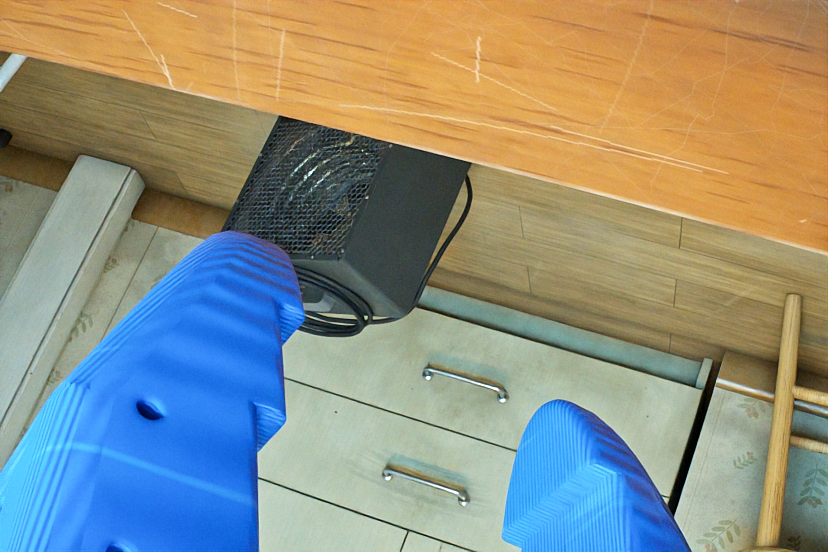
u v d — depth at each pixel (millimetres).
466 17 145
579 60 144
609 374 2282
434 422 2290
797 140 141
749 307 2052
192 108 2166
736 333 2156
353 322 1918
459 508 2209
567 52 144
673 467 2185
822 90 131
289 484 2276
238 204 1957
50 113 2415
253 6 160
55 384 2416
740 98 139
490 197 2054
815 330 2033
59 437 62
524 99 156
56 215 2478
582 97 151
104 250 2471
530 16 140
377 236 1779
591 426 93
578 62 145
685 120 147
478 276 2351
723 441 2170
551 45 144
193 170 2405
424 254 1856
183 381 69
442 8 145
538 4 138
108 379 66
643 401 2249
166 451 65
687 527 2111
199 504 63
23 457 65
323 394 2348
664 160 156
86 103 2310
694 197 161
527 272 2256
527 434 99
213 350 72
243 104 186
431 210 1864
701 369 2282
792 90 133
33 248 2450
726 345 2214
